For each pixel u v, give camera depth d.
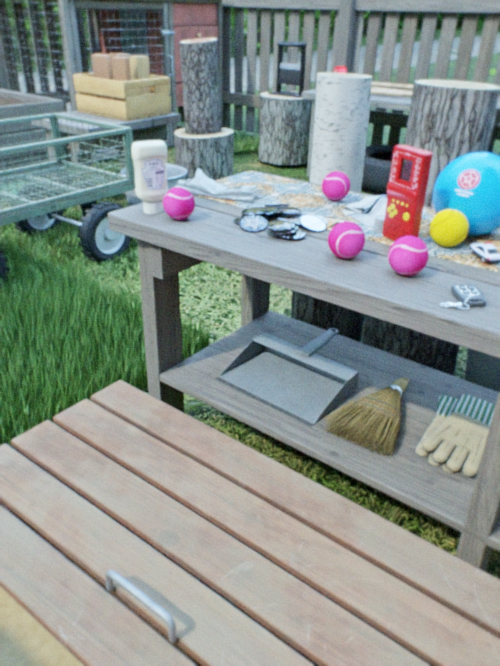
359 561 0.879
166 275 1.301
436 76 3.792
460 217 1.111
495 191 1.111
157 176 1.263
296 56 4.330
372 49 3.976
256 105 4.646
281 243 1.155
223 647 0.759
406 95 3.368
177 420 1.163
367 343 1.764
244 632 0.777
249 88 4.674
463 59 3.662
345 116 1.556
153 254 1.283
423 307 0.920
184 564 0.873
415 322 0.926
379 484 1.140
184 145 2.853
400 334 1.633
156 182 1.268
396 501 1.373
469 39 3.603
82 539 0.904
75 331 1.796
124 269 2.522
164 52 4.153
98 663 0.739
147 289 1.357
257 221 1.225
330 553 0.890
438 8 3.610
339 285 0.989
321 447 1.225
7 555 0.877
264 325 1.685
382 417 1.271
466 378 1.567
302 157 4.110
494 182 1.110
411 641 0.773
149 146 1.226
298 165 4.217
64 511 0.953
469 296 0.917
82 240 2.366
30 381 1.619
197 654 0.753
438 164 1.436
